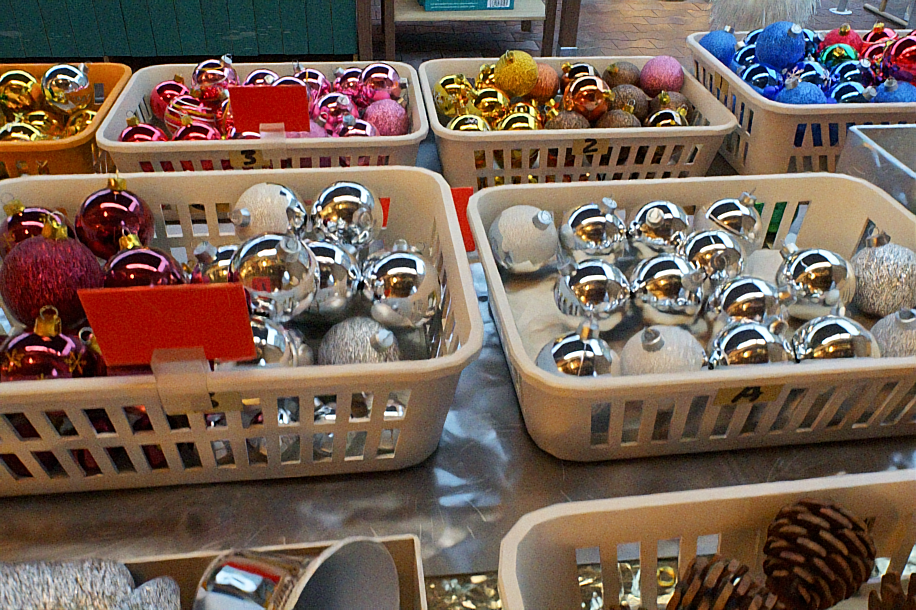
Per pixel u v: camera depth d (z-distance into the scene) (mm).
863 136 504
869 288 415
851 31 746
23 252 319
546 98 738
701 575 259
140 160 591
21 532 328
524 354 336
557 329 419
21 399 291
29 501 342
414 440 346
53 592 225
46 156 587
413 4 3756
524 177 646
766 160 651
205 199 442
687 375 327
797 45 658
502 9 3712
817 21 4476
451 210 409
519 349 339
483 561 322
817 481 283
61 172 600
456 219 402
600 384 321
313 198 449
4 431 310
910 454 377
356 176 446
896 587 282
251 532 331
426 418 337
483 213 457
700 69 737
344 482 355
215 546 325
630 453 365
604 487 356
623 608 274
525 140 620
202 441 328
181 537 328
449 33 4132
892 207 456
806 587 255
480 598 309
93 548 323
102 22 3401
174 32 3458
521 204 467
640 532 276
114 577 236
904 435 387
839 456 375
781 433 369
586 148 631
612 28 4273
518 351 337
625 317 430
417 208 453
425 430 343
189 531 331
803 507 264
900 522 296
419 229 456
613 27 4289
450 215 405
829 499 268
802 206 584
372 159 612
